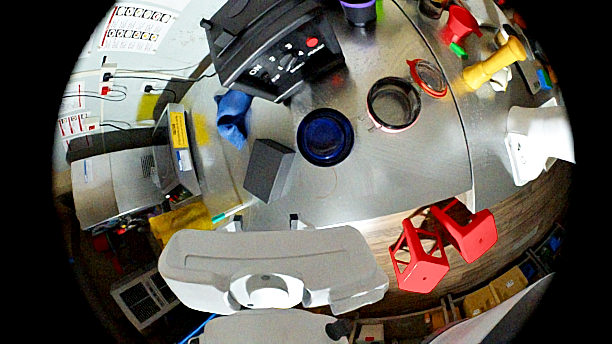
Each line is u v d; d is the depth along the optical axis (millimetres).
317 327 52
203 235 126
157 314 797
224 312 86
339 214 392
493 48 134
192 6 209
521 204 574
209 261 102
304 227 176
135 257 1485
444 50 218
